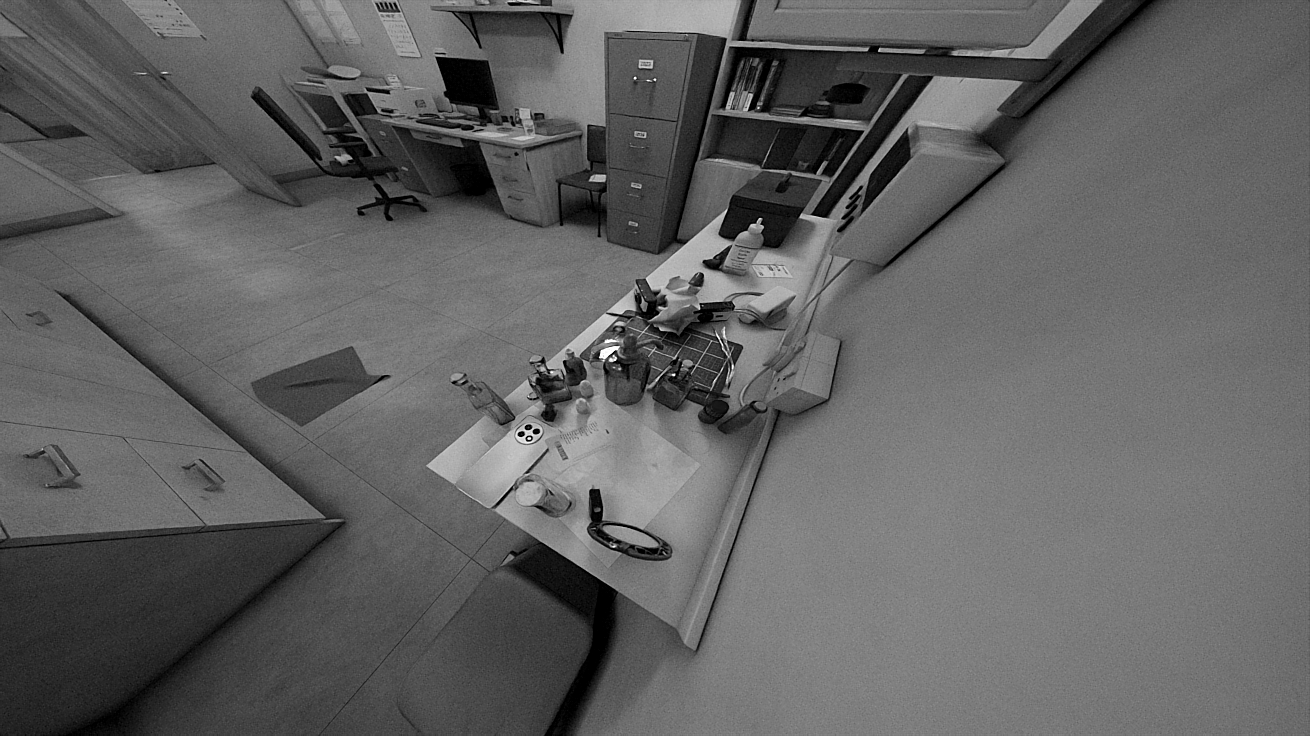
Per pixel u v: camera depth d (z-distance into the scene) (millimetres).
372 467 1079
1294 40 141
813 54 1434
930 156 321
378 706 695
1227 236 121
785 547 261
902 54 342
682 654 310
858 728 135
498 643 517
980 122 444
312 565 875
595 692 484
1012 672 104
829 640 173
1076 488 117
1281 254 105
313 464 1079
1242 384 97
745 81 1504
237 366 1381
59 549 464
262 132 2787
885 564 169
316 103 2962
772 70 1425
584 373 531
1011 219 249
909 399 231
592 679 541
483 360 1458
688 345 628
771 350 469
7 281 1353
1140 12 257
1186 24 204
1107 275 154
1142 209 158
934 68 339
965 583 131
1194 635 80
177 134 3139
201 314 1622
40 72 2484
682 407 522
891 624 148
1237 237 118
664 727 264
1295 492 79
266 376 1345
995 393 171
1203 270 121
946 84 869
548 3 1651
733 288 791
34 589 465
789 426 413
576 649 516
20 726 545
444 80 2278
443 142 2240
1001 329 193
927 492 172
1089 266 165
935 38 274
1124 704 83
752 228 714
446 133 2105
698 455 461
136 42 2122
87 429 708
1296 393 87
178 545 597
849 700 145
